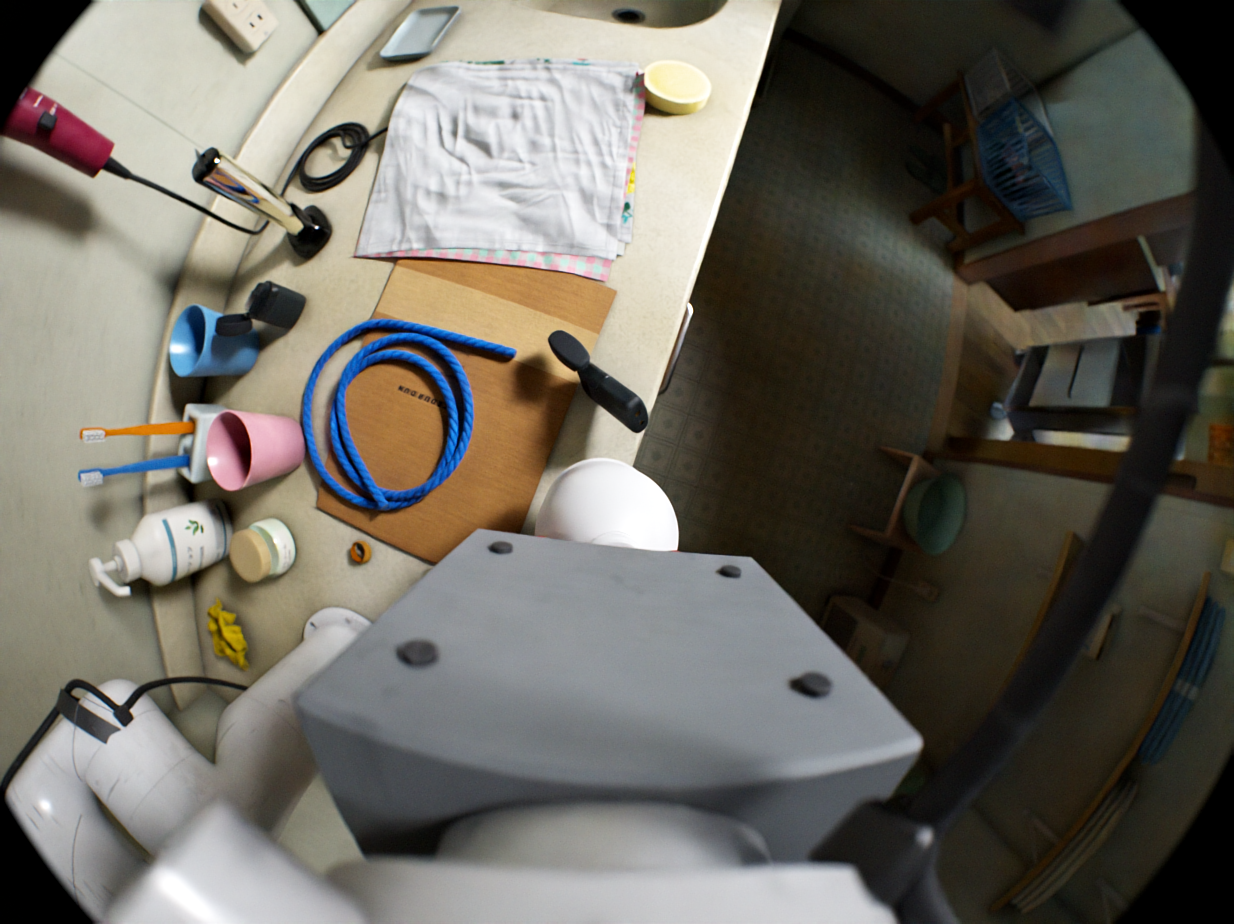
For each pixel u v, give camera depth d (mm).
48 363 94
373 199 299
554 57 292
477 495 336
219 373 269
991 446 963
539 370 328
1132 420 503
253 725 170
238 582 335
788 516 1180
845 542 1205
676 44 296
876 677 906
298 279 306
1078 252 556
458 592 77
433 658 52
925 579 1014
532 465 336
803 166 1056
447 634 61
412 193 302
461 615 68
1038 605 572
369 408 322
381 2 219
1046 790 293
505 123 298
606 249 321
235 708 176
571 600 82
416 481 332
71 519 141
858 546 1211
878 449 1177
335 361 320
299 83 220
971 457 953
